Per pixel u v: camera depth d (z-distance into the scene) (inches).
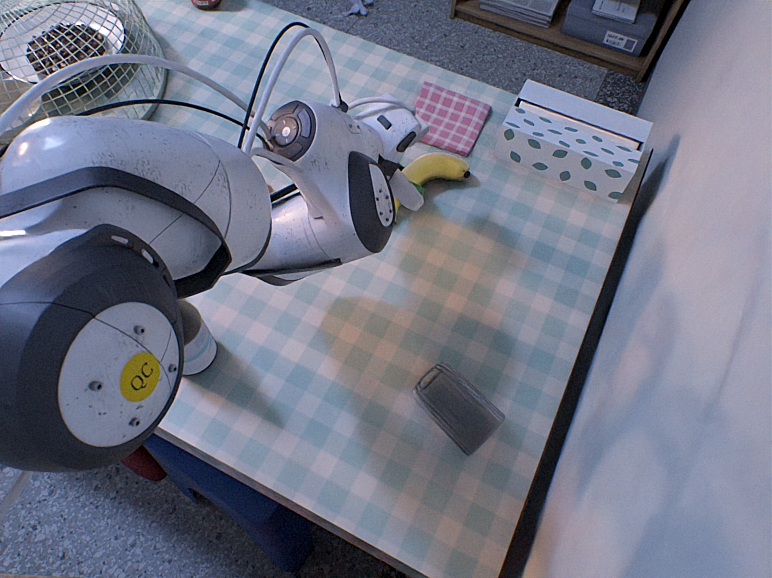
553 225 34.68
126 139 13.36
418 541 25.93
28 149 12.58
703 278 19.43
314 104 23.55
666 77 59.77
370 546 26.20
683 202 27.21
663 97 54.36
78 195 12.38
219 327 30.78
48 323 9.54
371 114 28.14
